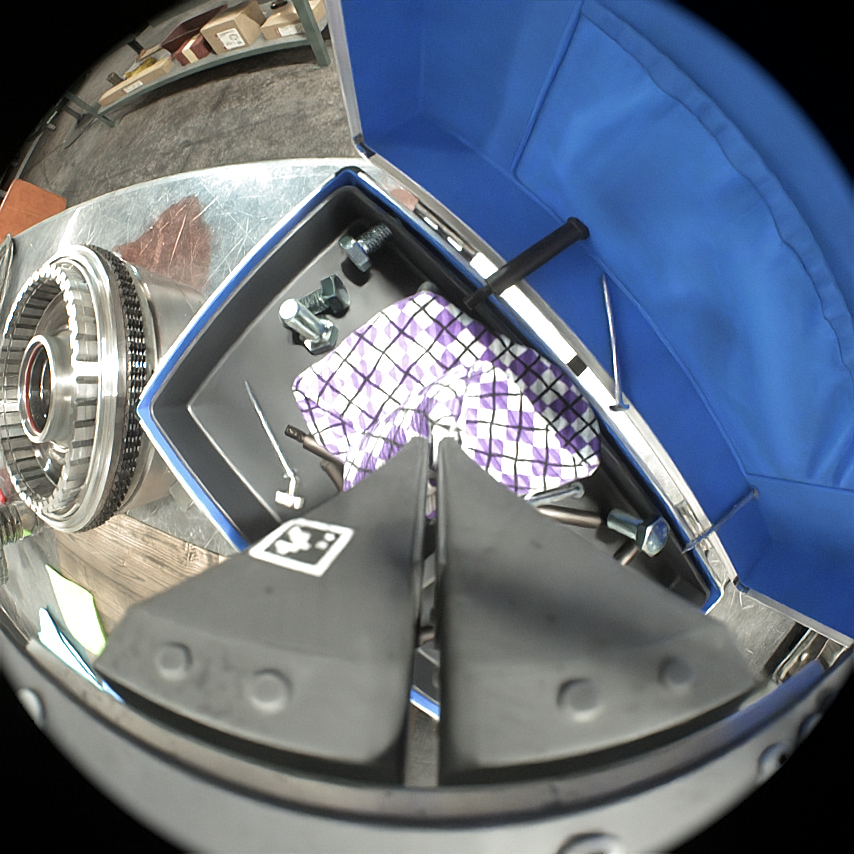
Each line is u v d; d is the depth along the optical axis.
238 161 1.184
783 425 0.096
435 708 0.184
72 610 0.372
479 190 0.151
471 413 0.164
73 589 0.365
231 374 0.207
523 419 0.155
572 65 0.070
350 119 0.129
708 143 0.055
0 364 0.165
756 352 0.090
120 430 0.188
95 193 1.211
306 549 0.053
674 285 0.109
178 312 0.257
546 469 0.153
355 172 0.159
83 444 0.173
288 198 0.321
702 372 0.140
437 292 0.189
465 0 0.064
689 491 0.159
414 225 0.162
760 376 0.095
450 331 0.166
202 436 0.206
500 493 0.074
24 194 0.719
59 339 0.186
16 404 0.195
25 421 0.178
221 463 0.205
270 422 0.208
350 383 0.170
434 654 0.215
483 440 0.166
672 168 0.074
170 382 0.175
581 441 0.163
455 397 0.116
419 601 0.058
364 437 0.157
